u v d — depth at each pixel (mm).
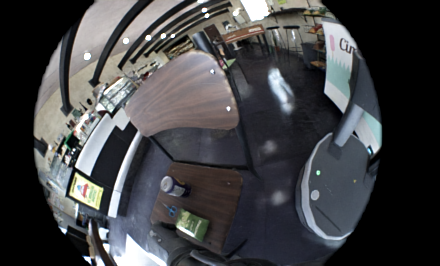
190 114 248
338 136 237
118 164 1210
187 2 1303
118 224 957
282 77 1163
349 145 197
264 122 927
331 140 299
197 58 133
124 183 1259
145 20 1943
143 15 1539
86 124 850
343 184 152
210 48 126
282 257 205
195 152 1149
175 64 156
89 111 1730
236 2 1742
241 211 581
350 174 138
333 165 242
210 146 1095
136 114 346
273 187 573
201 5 1863
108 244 632
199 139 1244
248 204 591
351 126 140
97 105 2054
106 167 1008
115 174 1111
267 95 1113
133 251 543
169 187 300
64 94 588
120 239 719
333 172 227
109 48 1172
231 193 307
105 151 1058
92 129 899
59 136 717
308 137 598
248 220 515
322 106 611
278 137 765
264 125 909
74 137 709
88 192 605
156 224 128
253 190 637
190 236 256
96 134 908
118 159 1234
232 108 181
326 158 288
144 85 240
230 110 185
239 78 1708
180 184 337
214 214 284
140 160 1698
